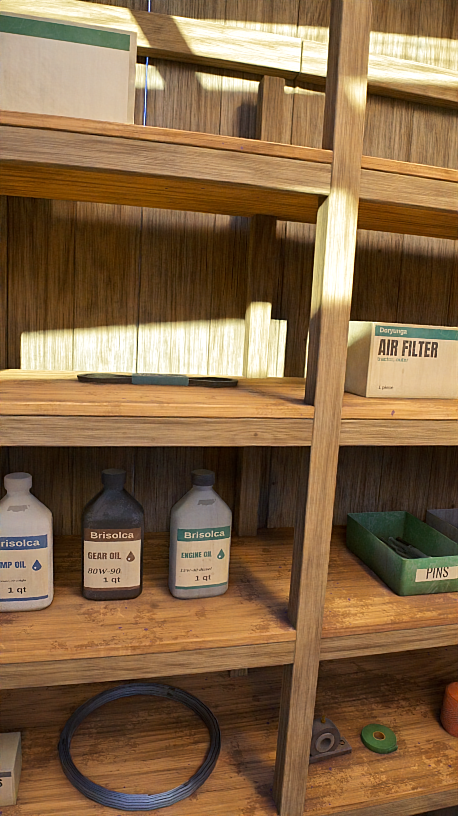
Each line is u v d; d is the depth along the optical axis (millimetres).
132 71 742
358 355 949
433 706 1186
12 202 1077
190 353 1210
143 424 732
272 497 1313
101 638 790
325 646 857
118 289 1153
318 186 734
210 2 1099
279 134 1085
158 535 1187
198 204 1040
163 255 1162
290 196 935
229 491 1285
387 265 1284
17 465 1163
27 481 831
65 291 1128
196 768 987
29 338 1127
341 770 997
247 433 768
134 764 987
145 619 848
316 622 843
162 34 1048
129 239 1141
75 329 1146
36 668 753
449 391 965
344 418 799
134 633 808
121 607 880
